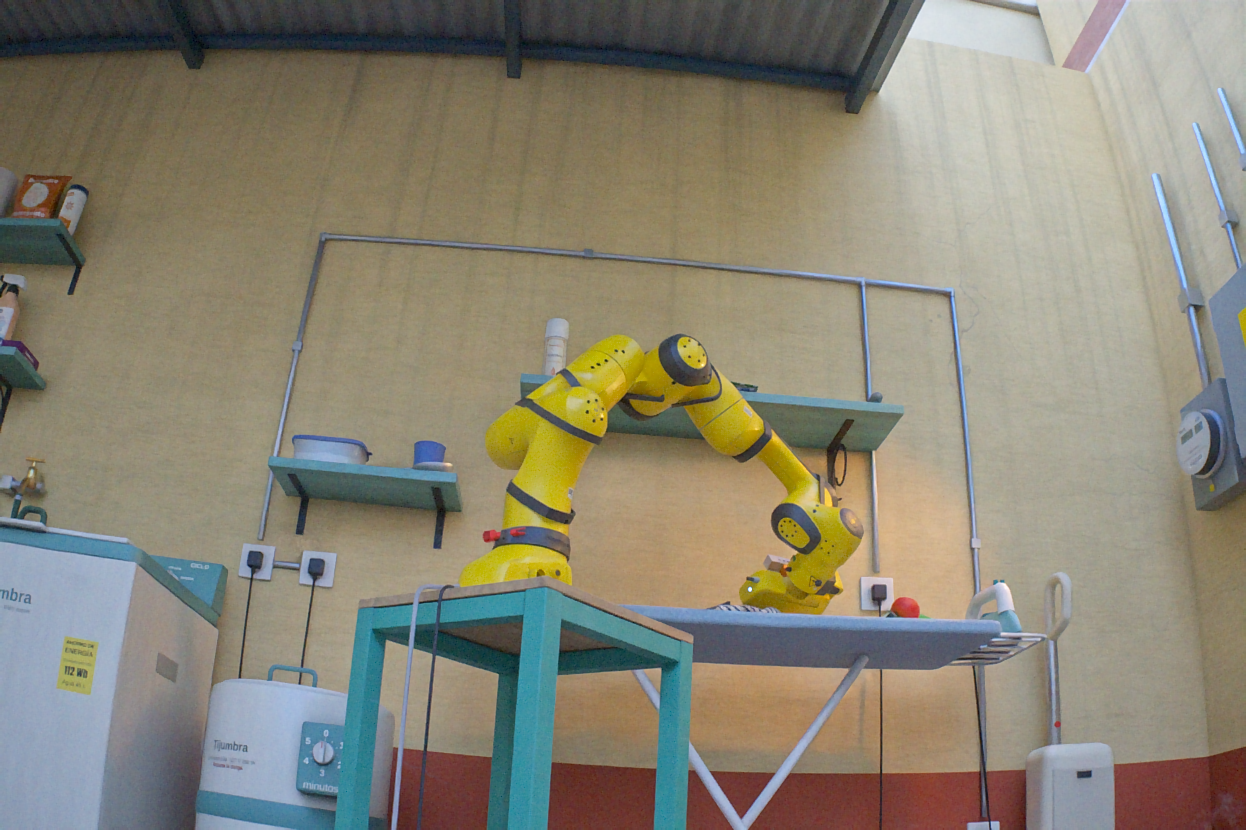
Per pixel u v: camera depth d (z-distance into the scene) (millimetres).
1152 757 2280
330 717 1744
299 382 2525
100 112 2858
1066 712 2322
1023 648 2045
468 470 2467
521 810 1242
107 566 1671
